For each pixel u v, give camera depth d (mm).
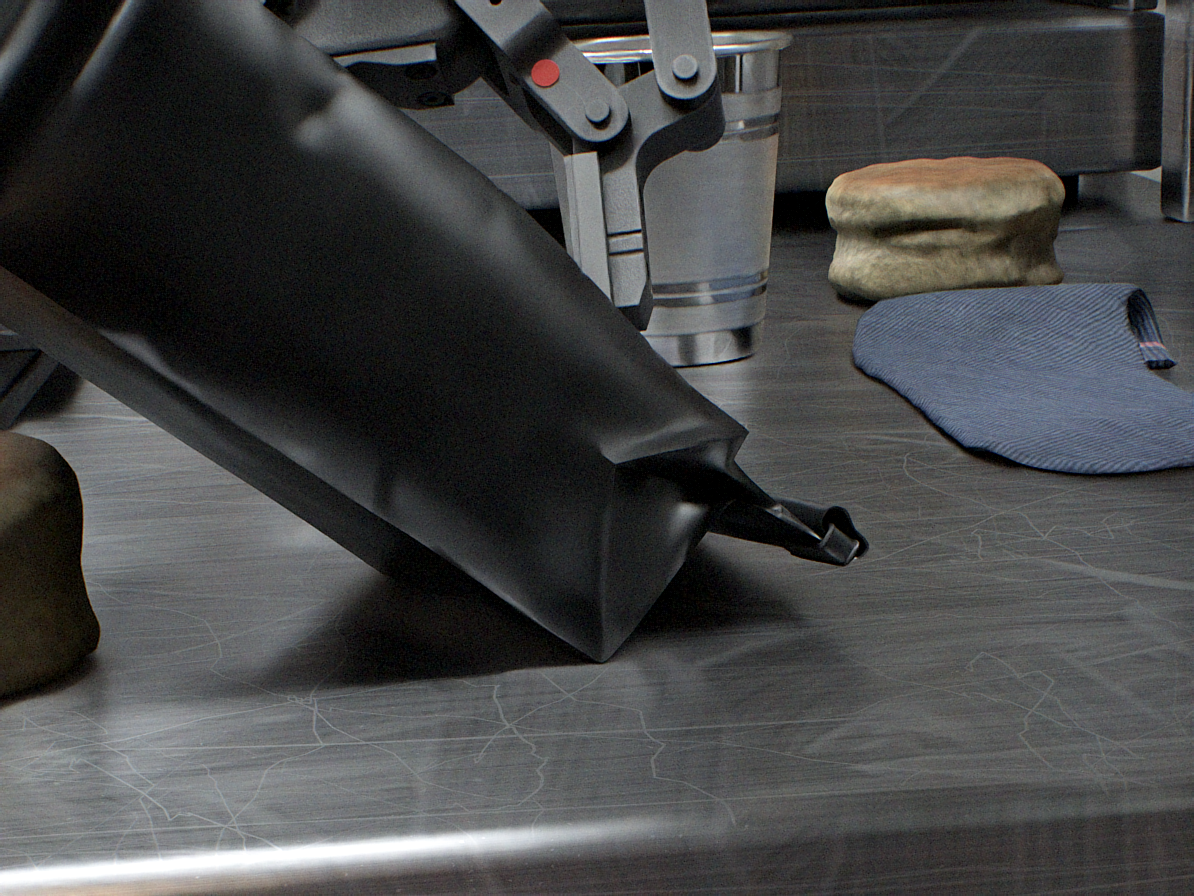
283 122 396
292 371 404
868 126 965
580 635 440
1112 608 460
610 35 1011
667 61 487
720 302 706
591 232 484
